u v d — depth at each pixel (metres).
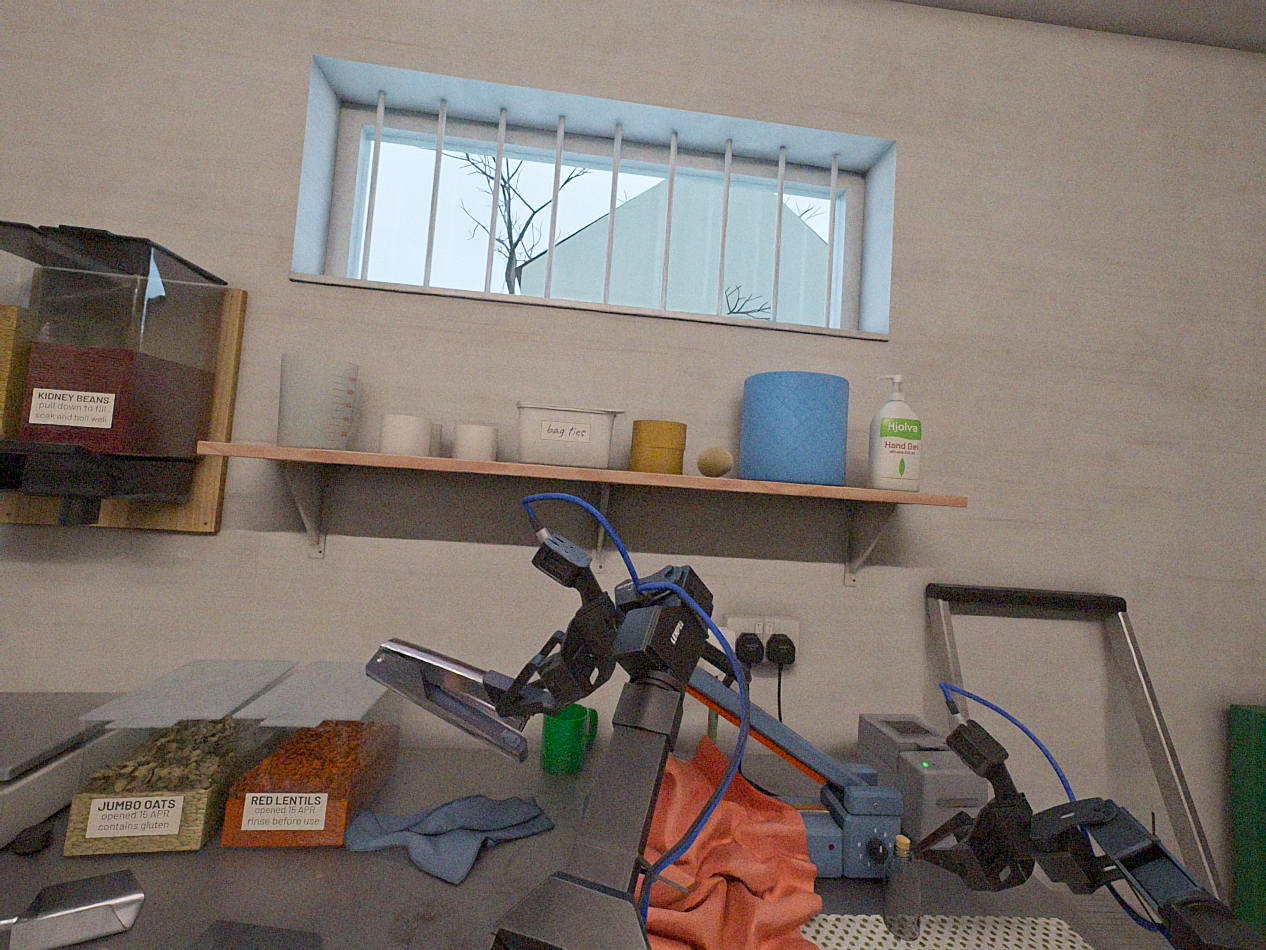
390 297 1.077
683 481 0.897
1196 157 1.284
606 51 1.148
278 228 1.061
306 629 1.031
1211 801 1.208
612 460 1.107
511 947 0.332
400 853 0.743
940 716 1.154
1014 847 0.582
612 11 1.153
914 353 1.188
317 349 1.057
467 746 1.051
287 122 1.072
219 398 1.018
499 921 0.328
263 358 1.046
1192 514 1.239
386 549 1.053
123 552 1.005
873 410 1.171
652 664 0.434
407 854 0.742
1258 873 1.134
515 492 1.084
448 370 1.082
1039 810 1.166
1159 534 1.228
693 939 0.598
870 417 1.170
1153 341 1.250
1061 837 0.550
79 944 0.594
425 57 1.107
